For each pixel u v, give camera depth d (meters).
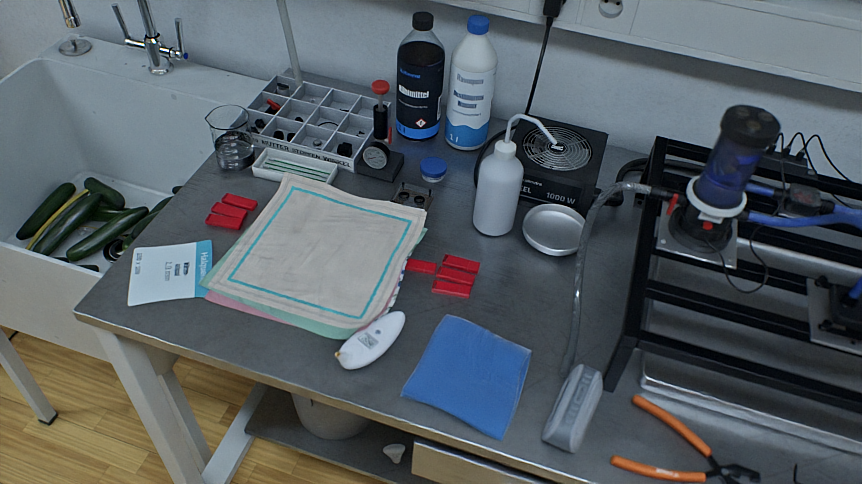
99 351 1.339
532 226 1.152
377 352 0.951
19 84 1.476
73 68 1.490
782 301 1.078
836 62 1.041
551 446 0.889
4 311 1.347
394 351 0.977
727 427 0.922
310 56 1.432
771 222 1.206
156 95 1.463
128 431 1.826
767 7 1.017
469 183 1.234
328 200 1.174
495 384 0.936
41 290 1.208
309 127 1.279
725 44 1.076
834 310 0.871
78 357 1.973
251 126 1.282
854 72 1.043
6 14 1.637
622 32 1.115
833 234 1.194
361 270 1.072
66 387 1.905
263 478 1.758
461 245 1.127
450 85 1.218
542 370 0.968
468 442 0.887
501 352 0.952
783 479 0.875
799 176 1.095
